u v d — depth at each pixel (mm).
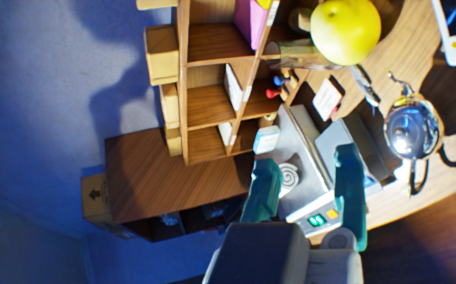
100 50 631
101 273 2204
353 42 341
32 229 1355
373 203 495
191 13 521
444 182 304
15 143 740
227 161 1074
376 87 435
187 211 1759
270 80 855
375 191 443
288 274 62
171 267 2494
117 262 2350
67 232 1994
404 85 301
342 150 133
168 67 469
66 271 1655
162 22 649
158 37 438
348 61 383
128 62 726
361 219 98
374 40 345
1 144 691
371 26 324
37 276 1149
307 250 79
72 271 1777
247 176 1050
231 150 956
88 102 790
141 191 909
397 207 421
